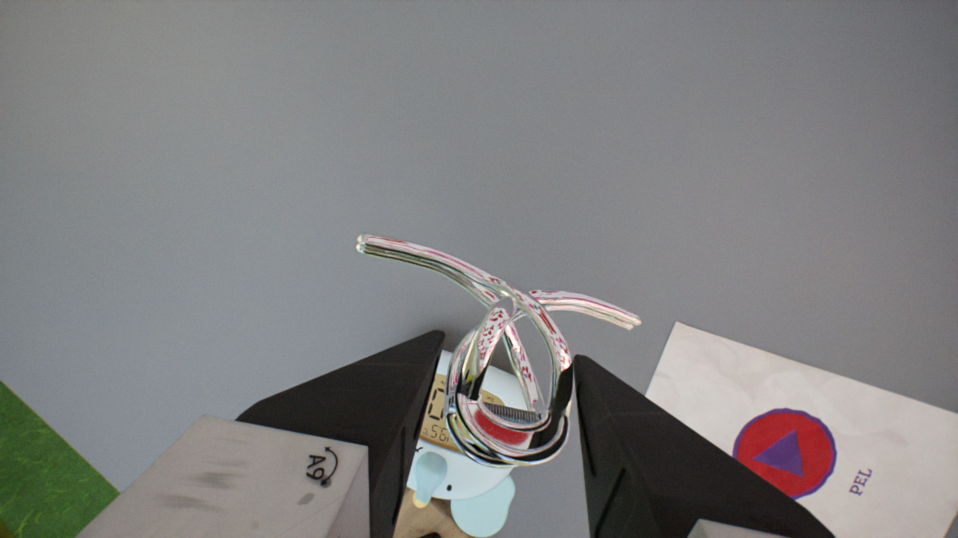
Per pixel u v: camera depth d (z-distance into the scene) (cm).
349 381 7.1
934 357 26.9
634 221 27.2
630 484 5.9
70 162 29.4
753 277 27.1
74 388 31.3
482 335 9.3
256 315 29.7
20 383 31.6
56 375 31.3
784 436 28.0
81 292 30.5
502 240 27.9
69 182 29.6
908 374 27.1
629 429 6.8
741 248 26.9
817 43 25.3
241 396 30.5
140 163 29.1
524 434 8.7
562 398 9.5
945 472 27.5
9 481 126.1
